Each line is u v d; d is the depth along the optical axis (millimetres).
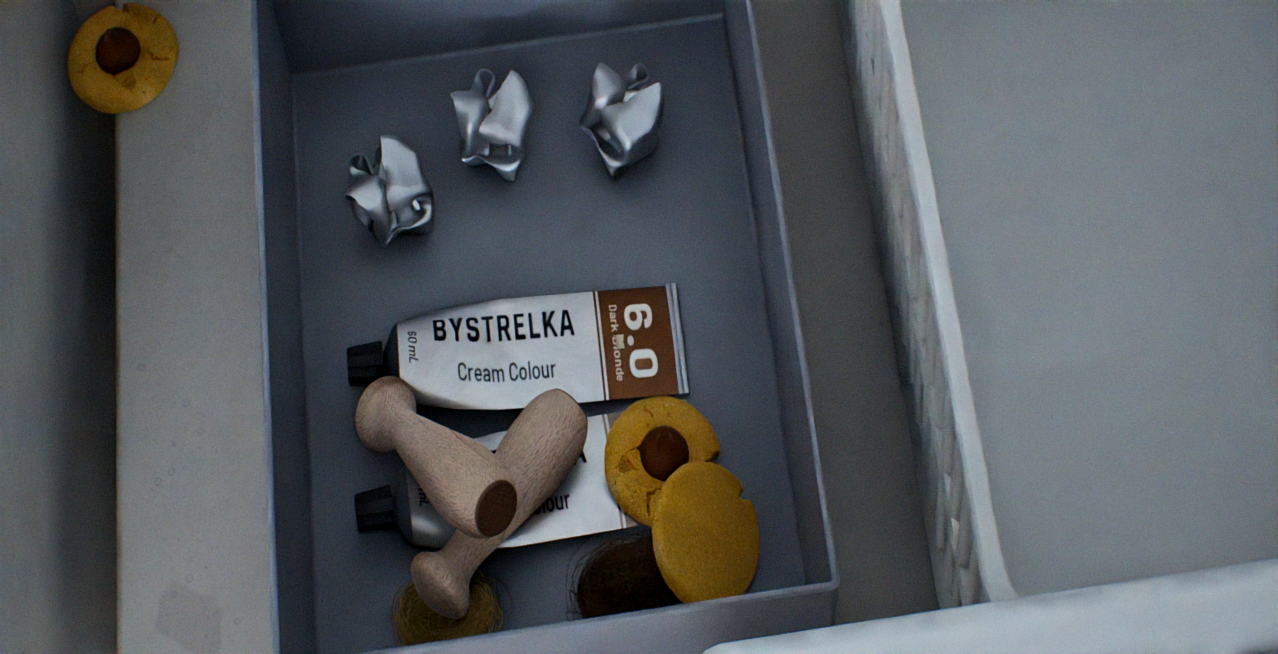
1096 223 1000
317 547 945
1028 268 991
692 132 1026
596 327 978
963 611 593
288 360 933
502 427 966
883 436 963
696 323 985
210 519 957
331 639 928
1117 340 975
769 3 1059
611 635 833
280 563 849
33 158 979
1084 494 945
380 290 996
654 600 915
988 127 1022
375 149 1027
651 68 1041
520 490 914
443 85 1041
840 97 1036
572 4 1032
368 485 957
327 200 1017
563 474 927
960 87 1032
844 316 988
